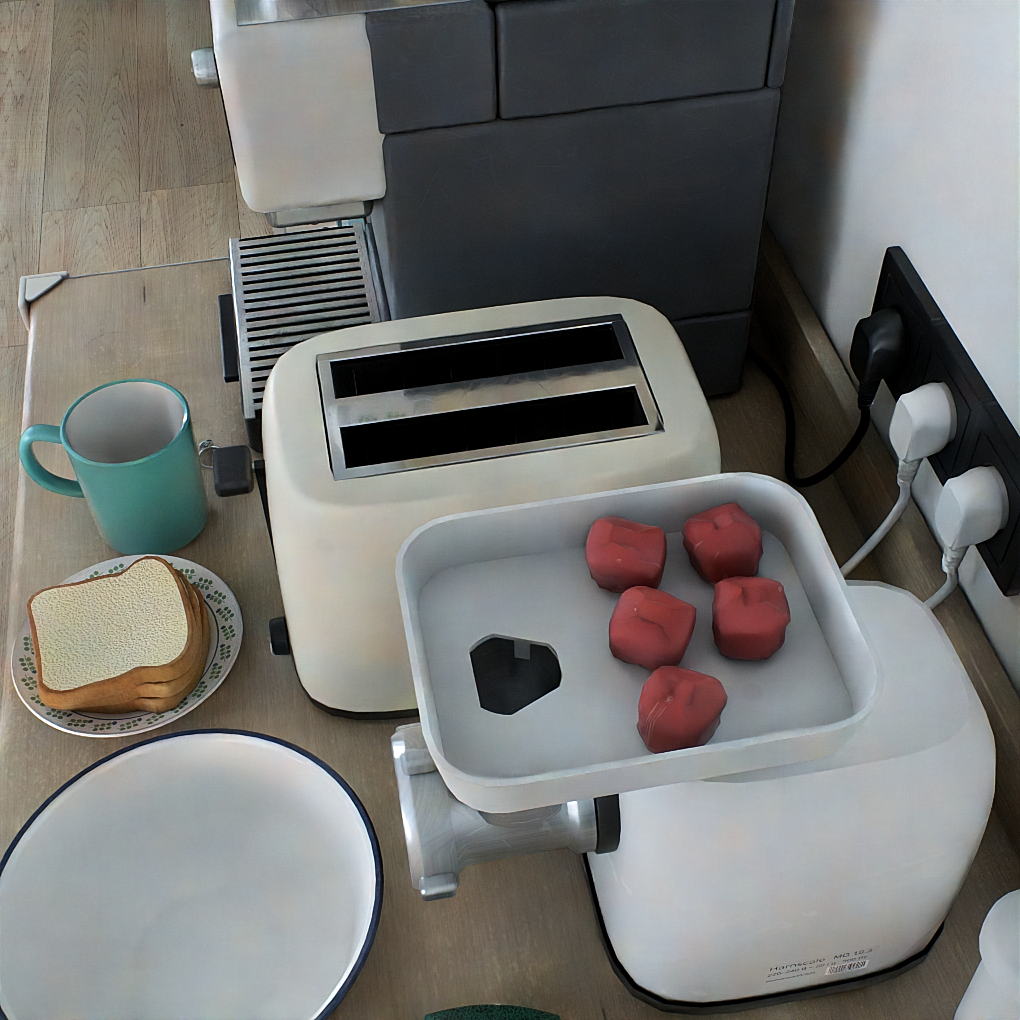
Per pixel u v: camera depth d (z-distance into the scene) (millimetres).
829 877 637
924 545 877
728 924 653
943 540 796
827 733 550
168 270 1175
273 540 788
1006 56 711
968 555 841
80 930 759
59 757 852
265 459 786
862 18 878
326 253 1119
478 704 591
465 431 787
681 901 641
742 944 669
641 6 802
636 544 618
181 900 785
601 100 842
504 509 630
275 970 756
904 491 872
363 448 785
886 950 708
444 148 846
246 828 798
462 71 811
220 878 792
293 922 772
